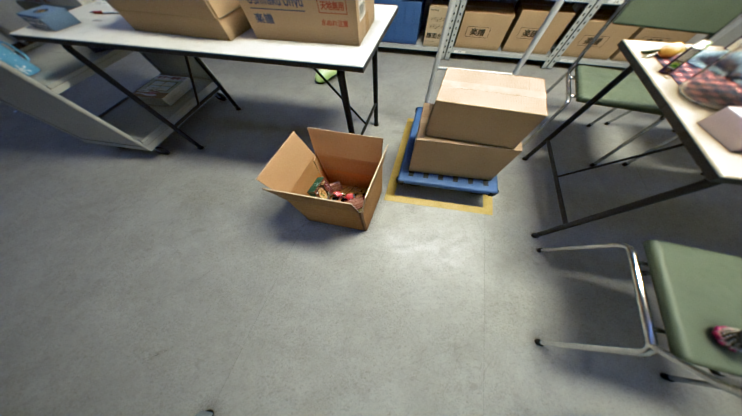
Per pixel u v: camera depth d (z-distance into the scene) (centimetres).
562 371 78.9
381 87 172.7
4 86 85.7
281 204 115.1
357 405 73.6
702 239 106.4
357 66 62.3
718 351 47.6
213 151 134.8
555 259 100.6
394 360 80.2
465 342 83.3
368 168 97.9
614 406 74.0
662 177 126.7
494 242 104.8
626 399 75.0
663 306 53.9
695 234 107.8
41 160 129.9
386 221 110.3
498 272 97.3
